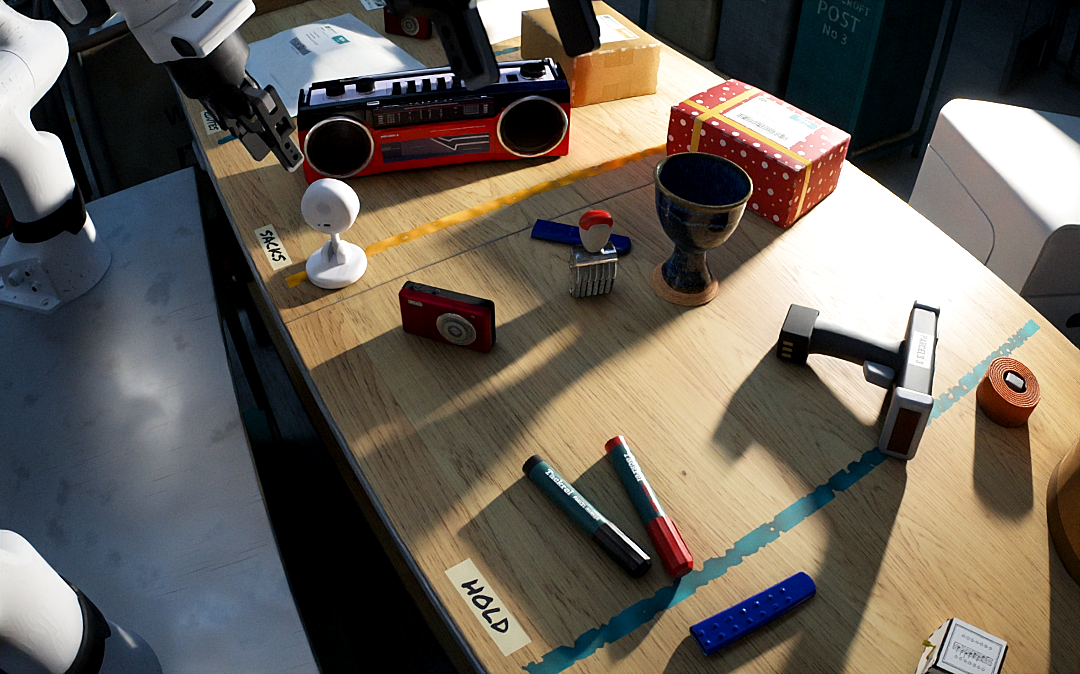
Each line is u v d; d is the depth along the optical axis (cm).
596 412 72.3
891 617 57.0
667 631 56.9
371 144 94.1
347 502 161.9
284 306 81.0
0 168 76.9
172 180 115.2
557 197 95.7
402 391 73.3
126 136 149.4
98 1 52.2
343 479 141.3
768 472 67.8
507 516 64.2
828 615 57.5
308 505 160.7
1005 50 380.6
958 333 81.2
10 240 90.1
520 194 95.9
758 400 73.7
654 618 57.7
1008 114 120.8
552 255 87.9
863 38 218.2
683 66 124.1
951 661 49.4
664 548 60.4
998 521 63.2
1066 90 352.6
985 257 115.4
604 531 61.1
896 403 64.5
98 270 97.4
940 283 87.3
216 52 59.2
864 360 73.3
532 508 64.8
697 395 74.0
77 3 52.1
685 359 77.3
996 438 70.3
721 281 85.7
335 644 123.8
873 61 215.2
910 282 87.1
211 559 69.4
